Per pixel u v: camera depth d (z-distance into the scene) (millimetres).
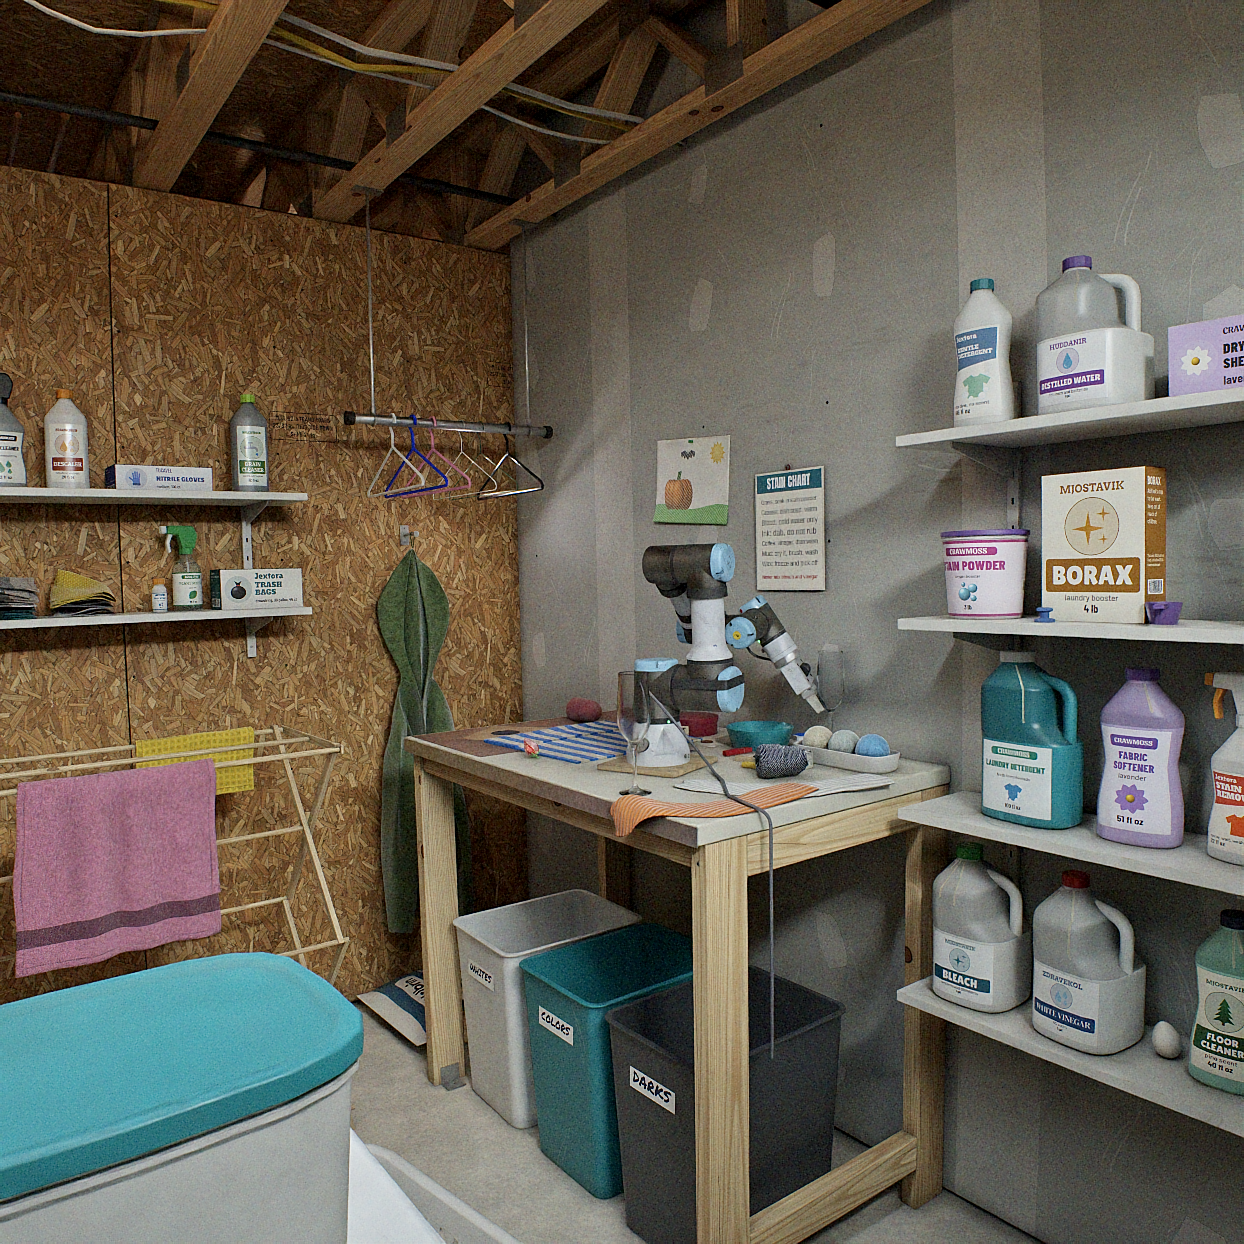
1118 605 1440
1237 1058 1328
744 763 1910
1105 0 1532
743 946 1560
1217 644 1465
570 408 2879
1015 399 1706
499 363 3106
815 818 1652
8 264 2285
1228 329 1286
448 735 2369
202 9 1865
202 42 1836
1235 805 1325
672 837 1534
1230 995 1335
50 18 2246
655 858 2662
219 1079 297
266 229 2652
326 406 2776
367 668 2880
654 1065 1730
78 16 2247
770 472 2228
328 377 2776
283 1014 343
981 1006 1629
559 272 2887
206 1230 285
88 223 2386
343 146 2629
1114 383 1398
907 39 1850
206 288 2565
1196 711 1496
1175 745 1405
